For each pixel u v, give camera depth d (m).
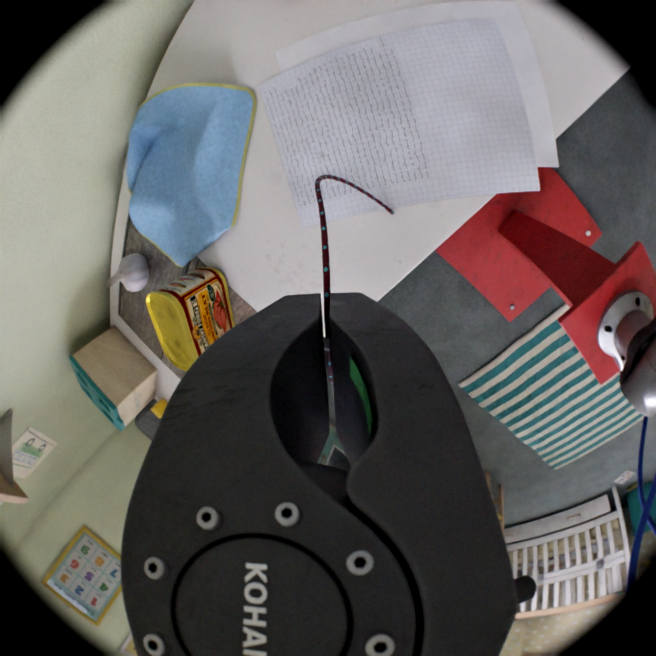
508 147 0.146
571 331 0.282
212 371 0.059
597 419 0.948
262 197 0.237
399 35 0.123
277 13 0.129
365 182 0.201
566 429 1.051
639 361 0.181
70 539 0.597
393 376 0.056
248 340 0.071
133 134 0.193
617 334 0.229
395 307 1.069
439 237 0.205
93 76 0.130
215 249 0.288
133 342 0.490
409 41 0.124
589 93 0.091
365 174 0.197
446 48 0.119
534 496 1.425
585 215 0.606
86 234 0.302
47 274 0.266
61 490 0.702
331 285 0.264
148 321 0.419
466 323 0.996
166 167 0.243
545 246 0.459
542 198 0.650
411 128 0.165
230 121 0.199
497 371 1.038
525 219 0.613
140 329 0.446
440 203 0.191
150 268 0.344
